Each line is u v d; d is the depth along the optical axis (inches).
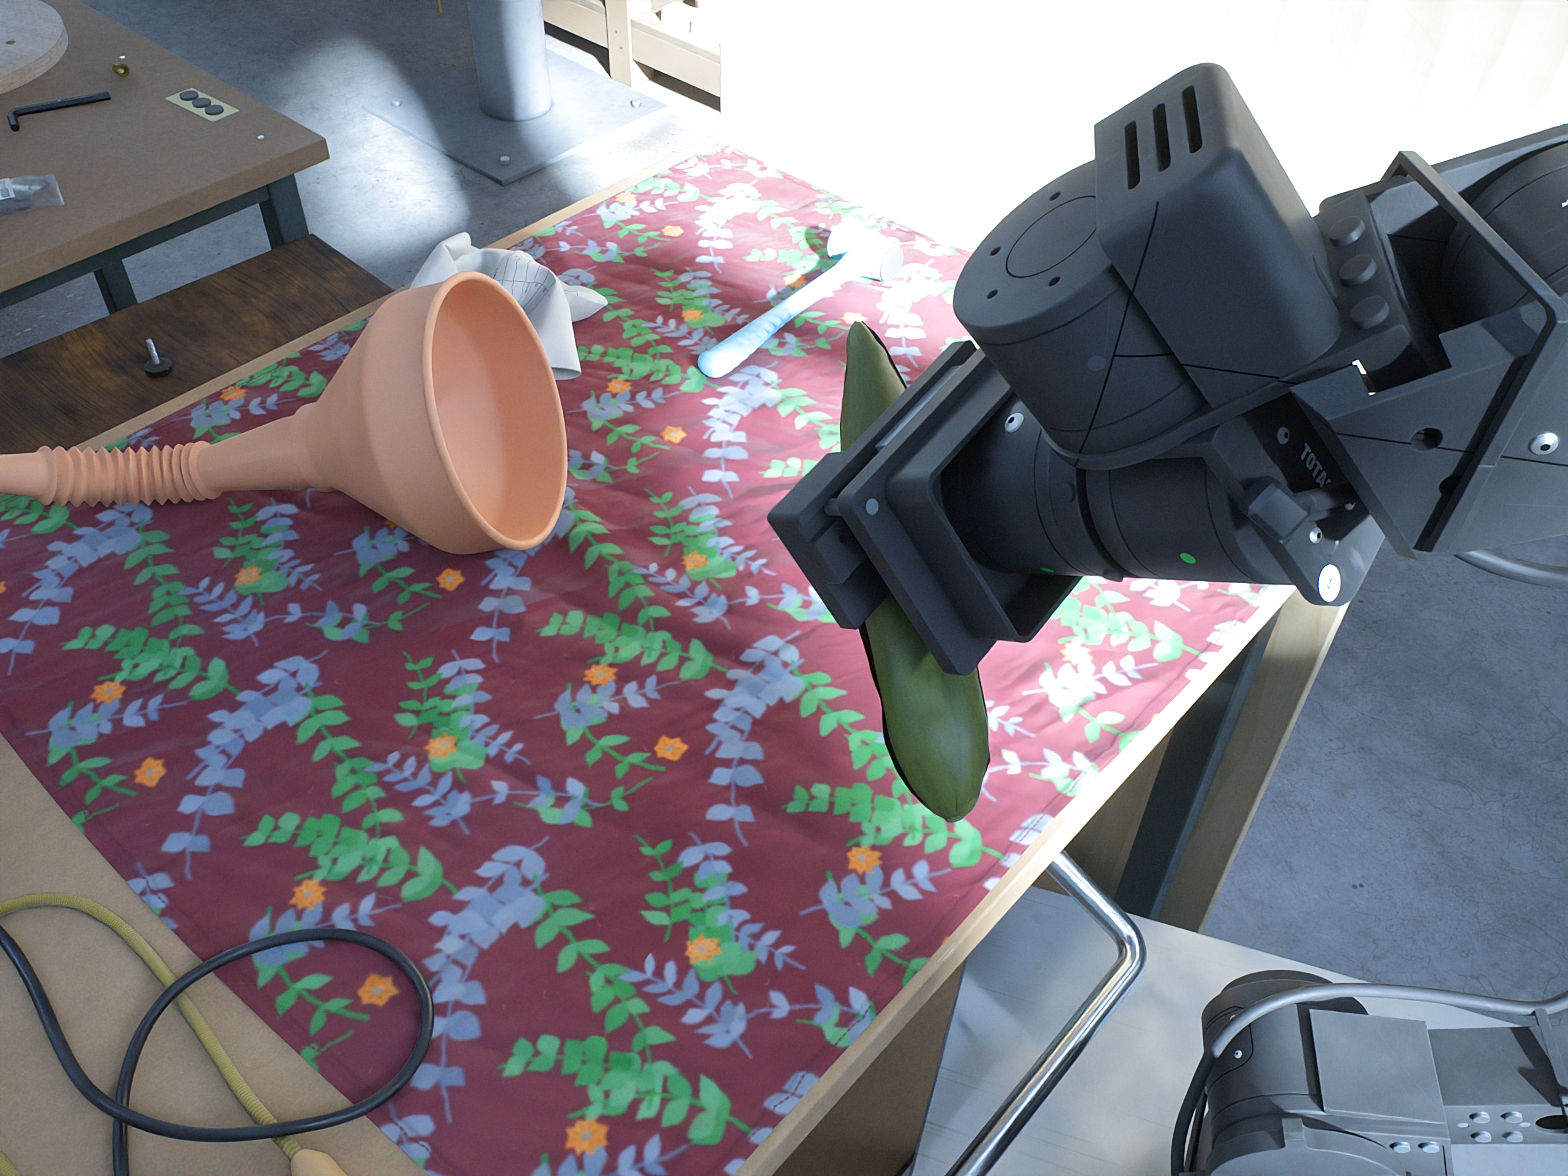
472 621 28.88
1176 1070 28.91
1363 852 63.17
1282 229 11.20
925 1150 27.60
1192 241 11.11
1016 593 16.64
